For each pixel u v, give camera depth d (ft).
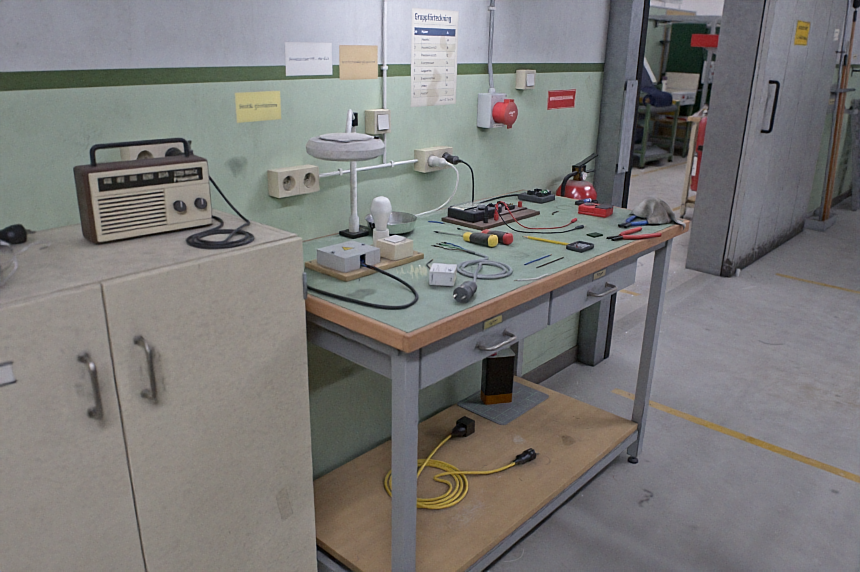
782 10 13.317
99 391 3.543
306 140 5.932
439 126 7.151
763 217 15.633
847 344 11.623
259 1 5.272
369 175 6.584
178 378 4.023
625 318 12.527
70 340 3.489
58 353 3.458
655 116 32.333
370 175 6.594
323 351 6.699
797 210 17.808
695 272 15.195
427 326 4.370
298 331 4.631
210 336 4.119
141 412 3.893
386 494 6.608
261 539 4.841
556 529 7.021
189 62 4.977
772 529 7.063
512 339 5.108
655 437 8.723
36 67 4.235
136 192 4.215
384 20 6.204
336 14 5.840
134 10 4.594
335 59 5.950
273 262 4.335
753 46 13.396
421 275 5.310
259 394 4.510
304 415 4.863
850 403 9.652
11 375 3.307
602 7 8.934
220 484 4.447
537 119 8.443
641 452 8.393
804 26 14.605
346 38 5.982
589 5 8.694
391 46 6.392
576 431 7.766
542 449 7.406
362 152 4.922
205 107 5.157
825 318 12.746
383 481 6.803
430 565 5.716
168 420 4.040
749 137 13.870
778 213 16.484
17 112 4.216
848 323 12.534
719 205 14.605
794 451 8.463
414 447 4.736
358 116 6.301
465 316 4.608
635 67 9.307
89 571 3.881
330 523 6.187
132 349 3.759
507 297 4.936
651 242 6.601
